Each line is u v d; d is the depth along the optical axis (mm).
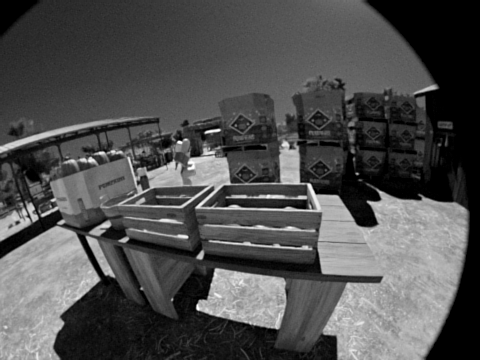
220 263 687
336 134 2683
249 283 1632
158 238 851
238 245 657
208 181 5807
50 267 2320
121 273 1417
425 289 770
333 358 746
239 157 3435
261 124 2969
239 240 645
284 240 566
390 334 673
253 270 629
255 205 886
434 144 1996
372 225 1924
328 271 505
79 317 1401
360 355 672
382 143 3137
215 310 1408
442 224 1270
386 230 1720
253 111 2877
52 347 1021
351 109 3507
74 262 2411
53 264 2402
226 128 3375
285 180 4626
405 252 1257
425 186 2527
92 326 1306
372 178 3681
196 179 6400
